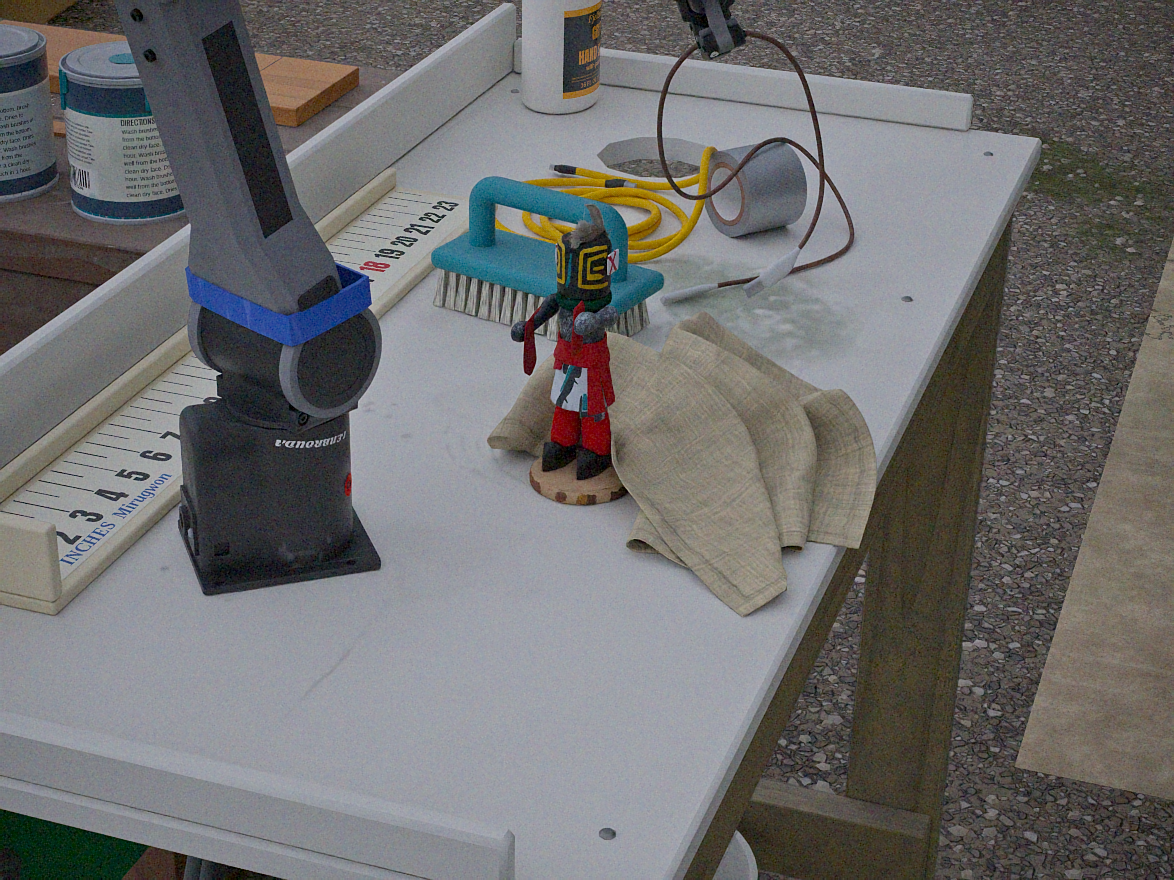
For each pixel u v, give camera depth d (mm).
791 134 1809
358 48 5023
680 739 1032
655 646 1104
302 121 2045
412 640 1103
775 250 1581
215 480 1123
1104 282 3888
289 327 1072
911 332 1457
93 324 1321
